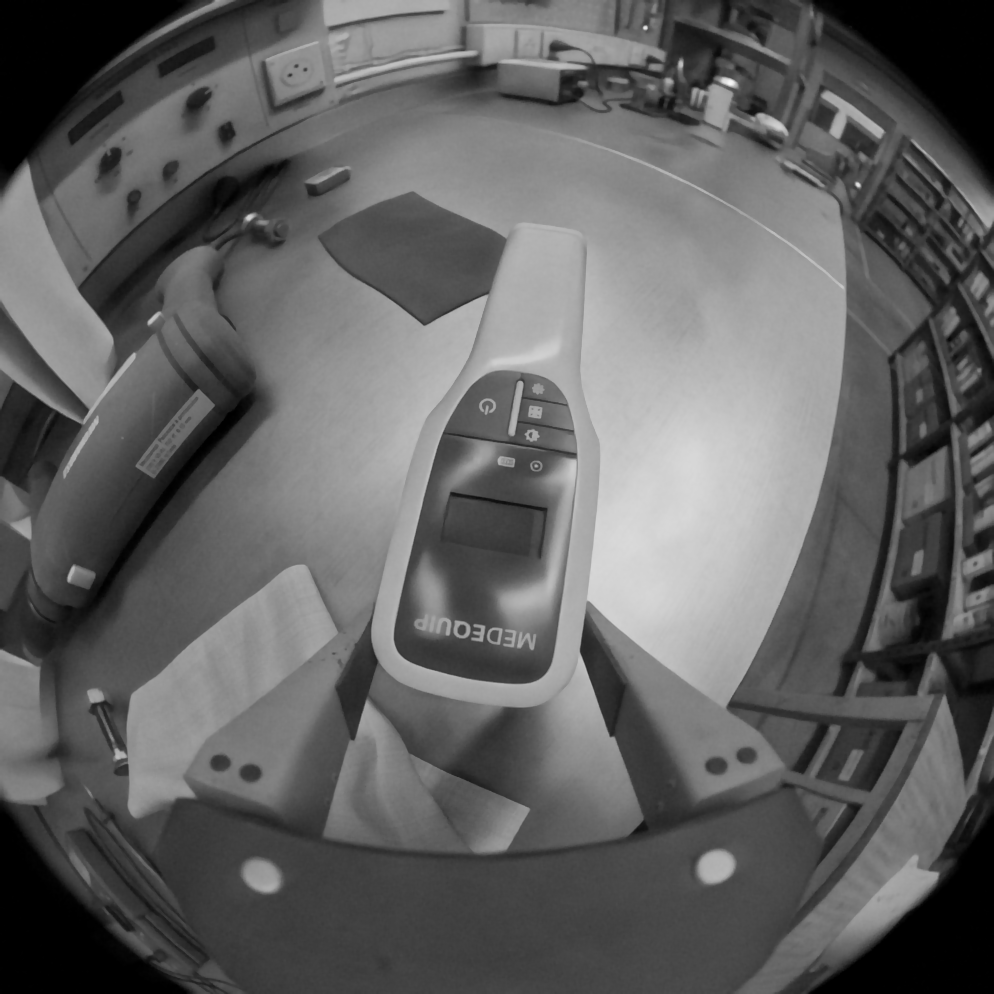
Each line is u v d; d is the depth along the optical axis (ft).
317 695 0.245
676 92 2.158
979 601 1.364
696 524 0.590
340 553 0.565
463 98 1.480
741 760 0.168
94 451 0.393
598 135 1.207
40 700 0.305
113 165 0.345
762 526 0.589
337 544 0.569
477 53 1.186
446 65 1.260
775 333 0.761
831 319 0.819
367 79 1.072
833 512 3.673
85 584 0.421
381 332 0.713
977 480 2.006
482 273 0.768
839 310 0.846
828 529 3.597
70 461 0.385
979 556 1.472
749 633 0.527
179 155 0.578
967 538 1.759
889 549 3.175
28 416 0.691
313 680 0.262
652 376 0.687
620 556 0.571
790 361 0.731
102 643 0.470
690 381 0.688
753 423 0.661
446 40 1.061
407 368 0.681
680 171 1.102
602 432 0.642
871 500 3.745
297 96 0.727
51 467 0.531
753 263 0.870
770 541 0.580
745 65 3.319
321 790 0.198
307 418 0.644
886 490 3.808
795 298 0.830
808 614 3.262
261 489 0.597
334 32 0.648
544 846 0.414
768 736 2.828
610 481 0.612
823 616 3.245
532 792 0.449
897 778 0.424
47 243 0.255
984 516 1.546
